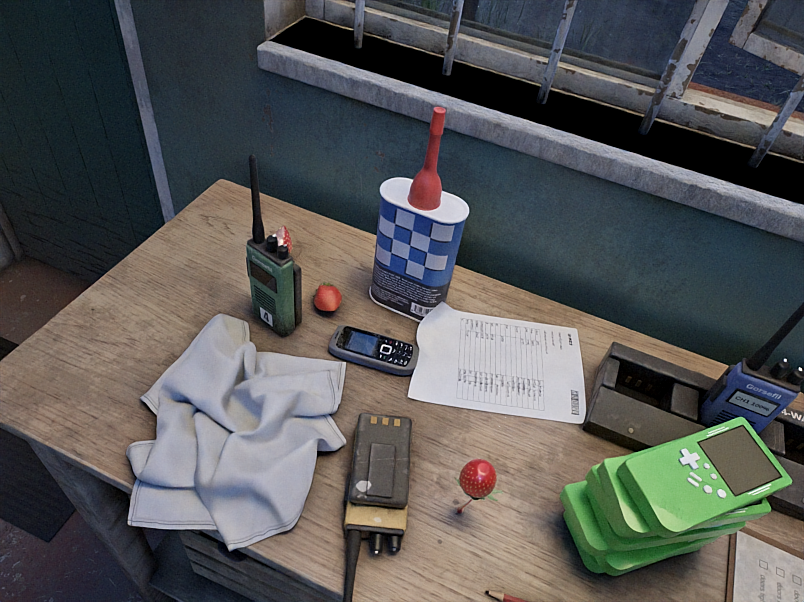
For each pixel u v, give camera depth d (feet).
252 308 2.346
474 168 2.507
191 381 1.996
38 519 4.195
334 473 1.949
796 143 2.253
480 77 2.484
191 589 3.403
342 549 1.783
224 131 2.946
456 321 2.474
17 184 5.133
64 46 3.832
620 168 2.168
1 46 4.074
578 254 2.576
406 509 1.828
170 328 2.289
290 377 2.093
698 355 2.496
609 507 1.622
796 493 1.982
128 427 1.982
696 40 2.166
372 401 2.159
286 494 1.793
